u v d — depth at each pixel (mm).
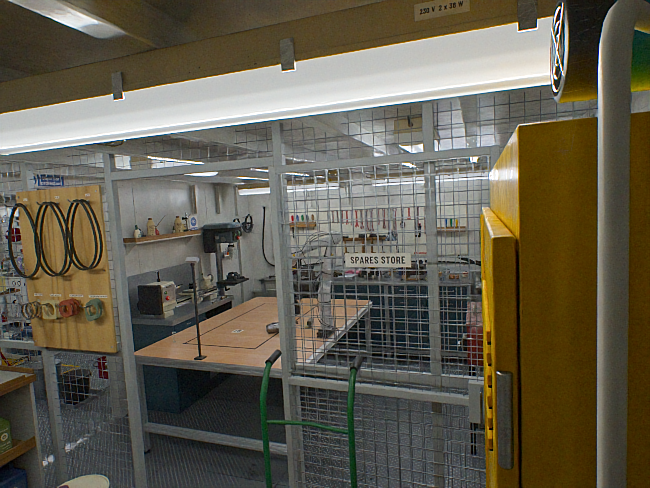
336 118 1692
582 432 333
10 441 2366
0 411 2532
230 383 4312
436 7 562
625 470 258
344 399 3825
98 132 812
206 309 4063
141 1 710
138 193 3958
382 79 605
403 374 1753
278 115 735
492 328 363
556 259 326
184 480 2802
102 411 3851
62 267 2175
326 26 614
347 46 604
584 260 320
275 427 3408
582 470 336
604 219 248
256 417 3587
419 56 578
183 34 811
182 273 4472
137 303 3812
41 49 897
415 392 1643
